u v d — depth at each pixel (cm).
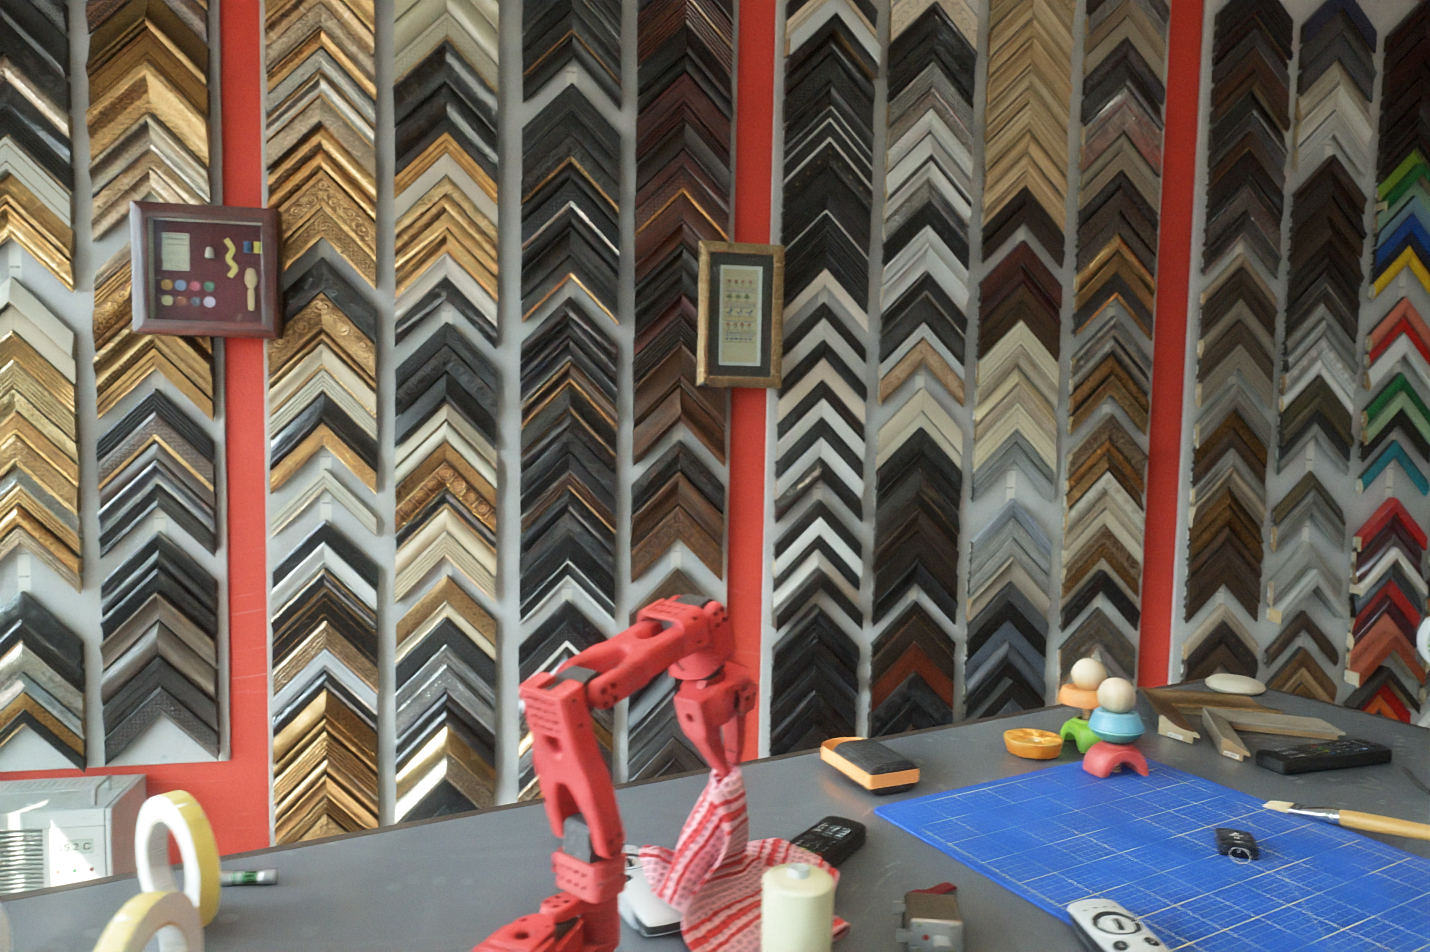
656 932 84.8
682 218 225.1
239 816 217.8
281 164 207.0
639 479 226.8
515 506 224.1
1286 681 267.5
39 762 207.7
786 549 236.0
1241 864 101.7
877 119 235.0
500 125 217.5
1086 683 136.9
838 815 113.2
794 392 233.9
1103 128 244.5
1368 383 266.2
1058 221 244.6
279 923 87.0
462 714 222.9
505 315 220.7
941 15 233.9
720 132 225.3
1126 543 254.5
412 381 215.2
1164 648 262.7
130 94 199.5
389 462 217.8
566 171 219.1
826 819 107.2
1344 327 263.7
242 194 209.0
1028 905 92.9
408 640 219.4
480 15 213.3
